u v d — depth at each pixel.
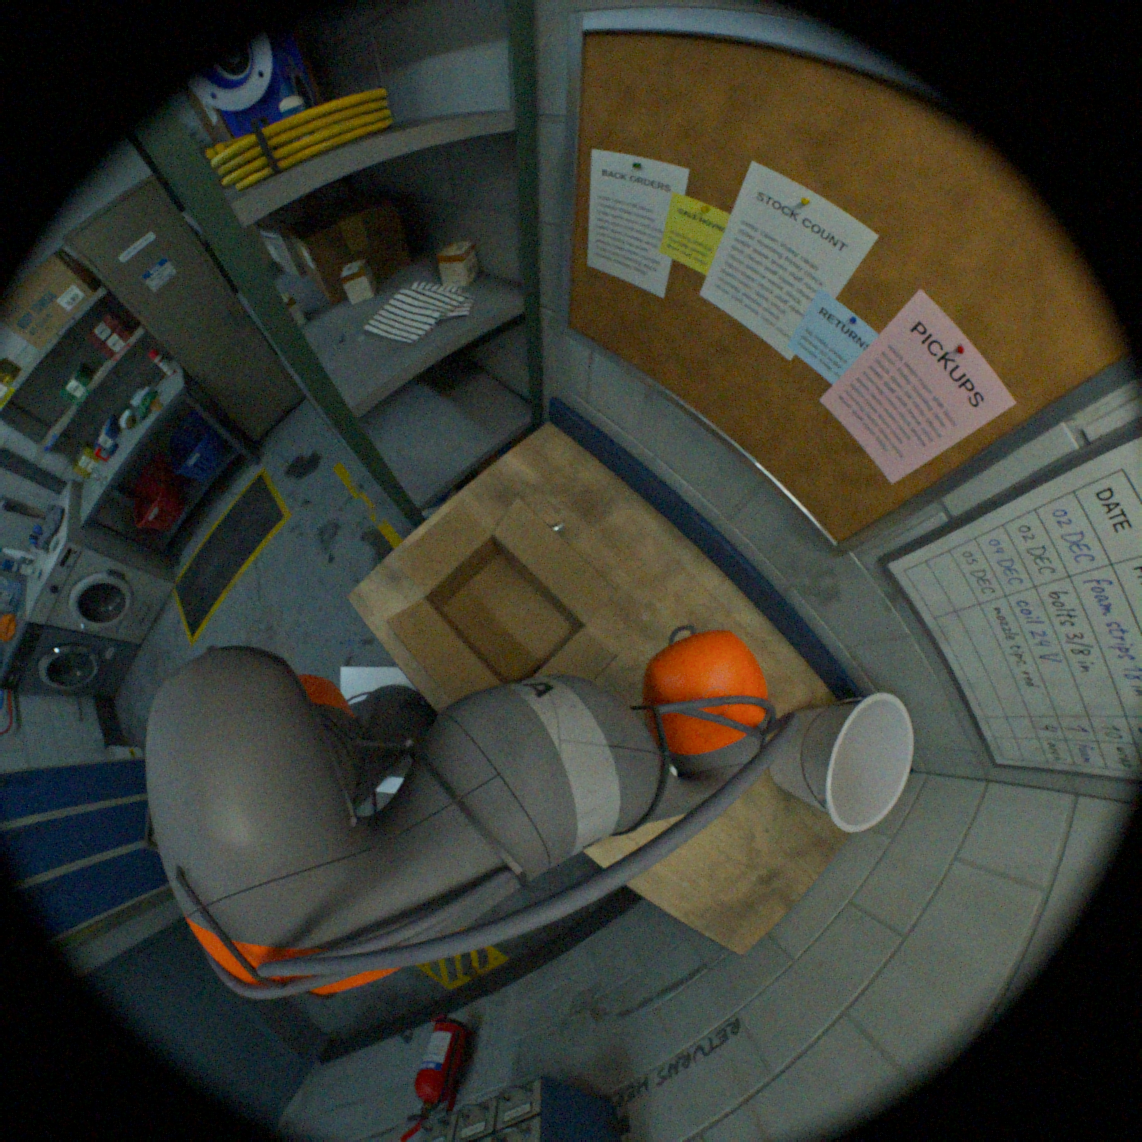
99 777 0.801
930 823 0.432
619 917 1.134
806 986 0.341
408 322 0.547
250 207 0.145
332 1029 0.878
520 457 0.901
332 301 0.584
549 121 0.227
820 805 0.494
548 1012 0.725
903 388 0.238
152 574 1.447
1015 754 0.267
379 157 0.186
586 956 0.982
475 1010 0.885
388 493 0.732
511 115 0.207
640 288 0.421
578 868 1.373
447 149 0.334
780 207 0.187
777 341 0.336
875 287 0.184
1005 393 0.133
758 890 0.613
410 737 0.701
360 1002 1.001
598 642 0.644
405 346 0.533
